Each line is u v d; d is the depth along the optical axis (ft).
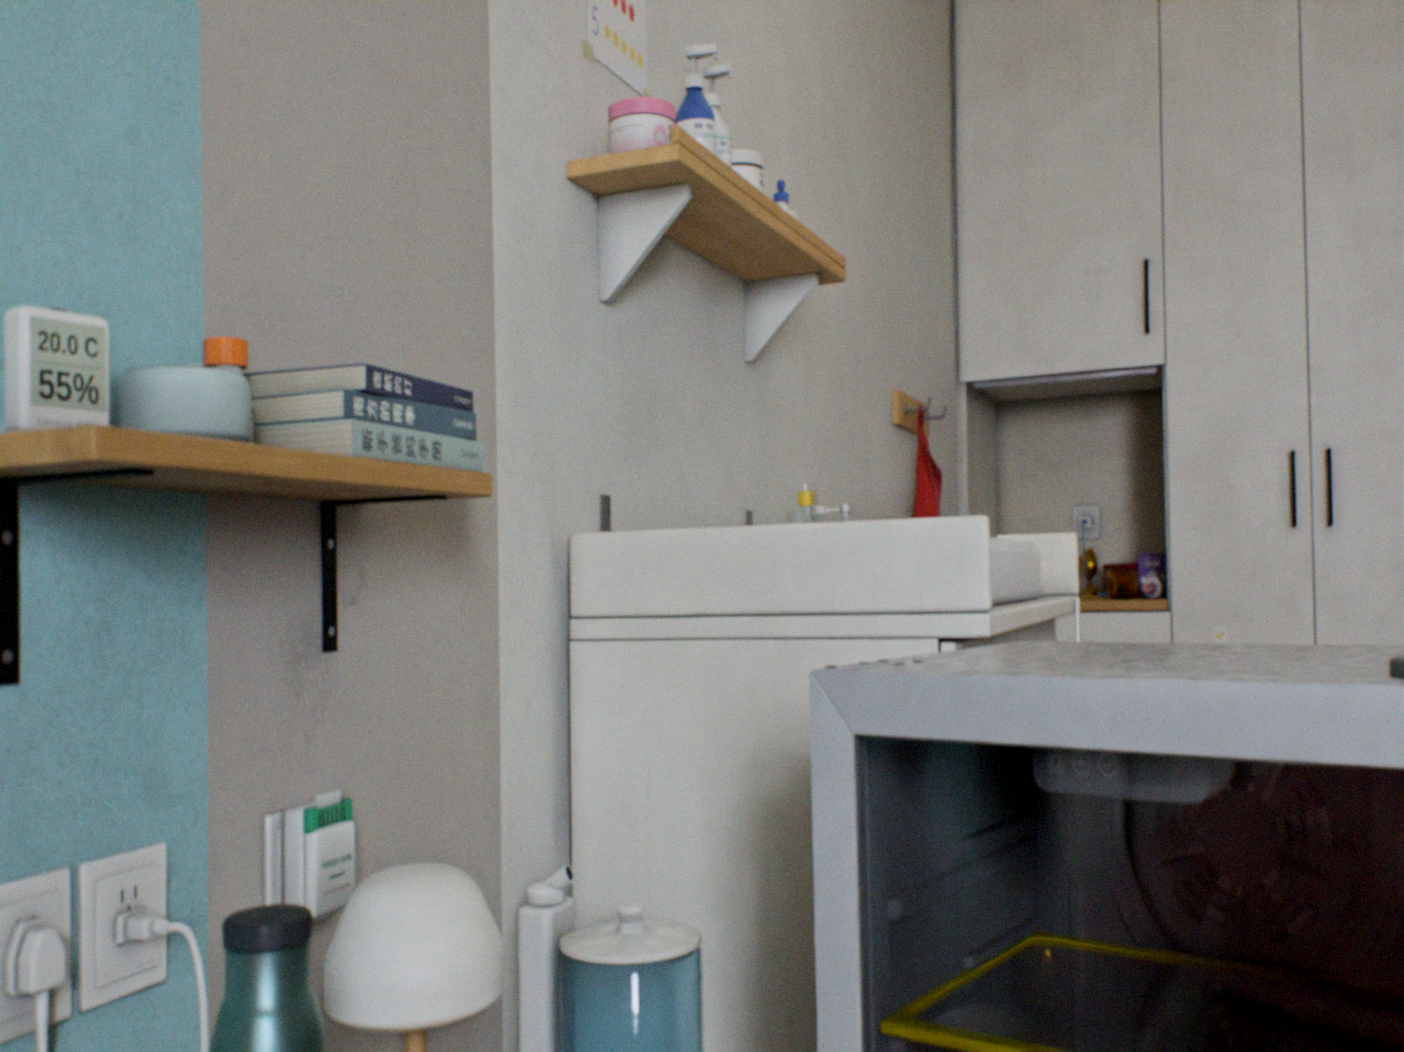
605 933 4.682
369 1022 3.613
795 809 5.179
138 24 3.555
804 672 5.171
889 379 11.241
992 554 5.652
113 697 3.424
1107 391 14.993
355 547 4.354
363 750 4.372
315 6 4.241
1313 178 12.587
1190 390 12.982
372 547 4.438
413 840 4.624
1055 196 13.497
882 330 11.047
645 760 5.433
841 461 9.807
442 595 4.818
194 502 3.698
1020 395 15.087
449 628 4.856
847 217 10.094
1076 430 15.252
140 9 3.563
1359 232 12.430
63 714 3.280
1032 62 13.604
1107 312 13.288
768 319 7.821
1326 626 12.501
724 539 5.308
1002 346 13.681
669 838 5.387
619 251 6.023
